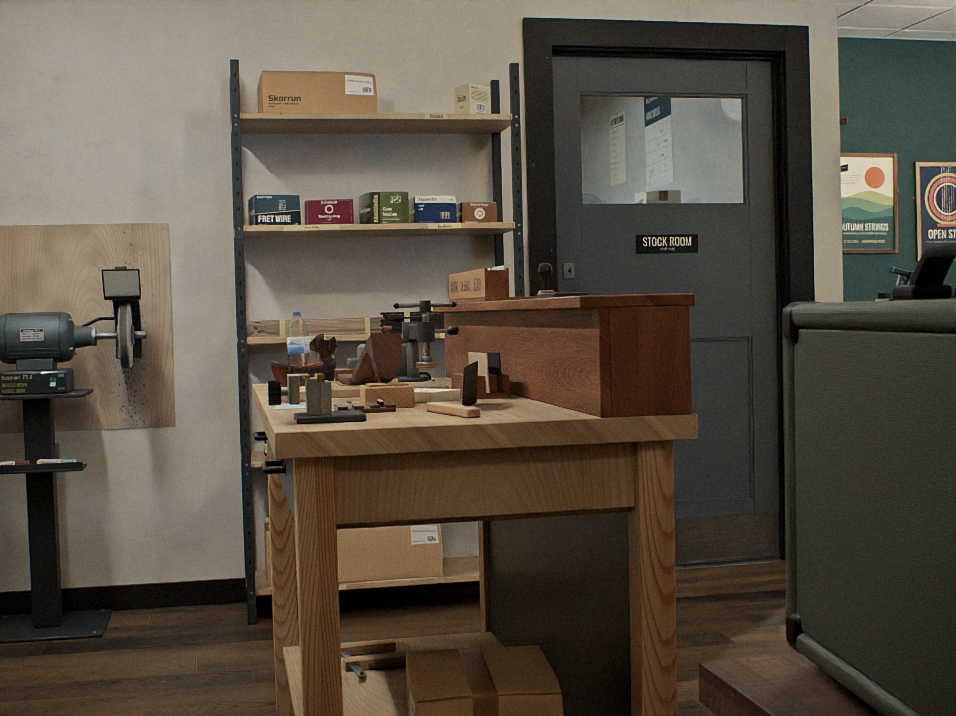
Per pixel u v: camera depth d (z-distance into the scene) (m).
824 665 0.903
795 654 1.017
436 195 4.669
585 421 1.918
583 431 1.918
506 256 4.730
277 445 1.824
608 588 2.196
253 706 3.329
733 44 4.862
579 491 1.972
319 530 1.871
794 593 0.973
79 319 4.417
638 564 1.984
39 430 4.159
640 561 1.976
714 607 4.303
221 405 4.534
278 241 4.556
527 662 2.244
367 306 4.630
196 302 4.504
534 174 4.717
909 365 0.759
